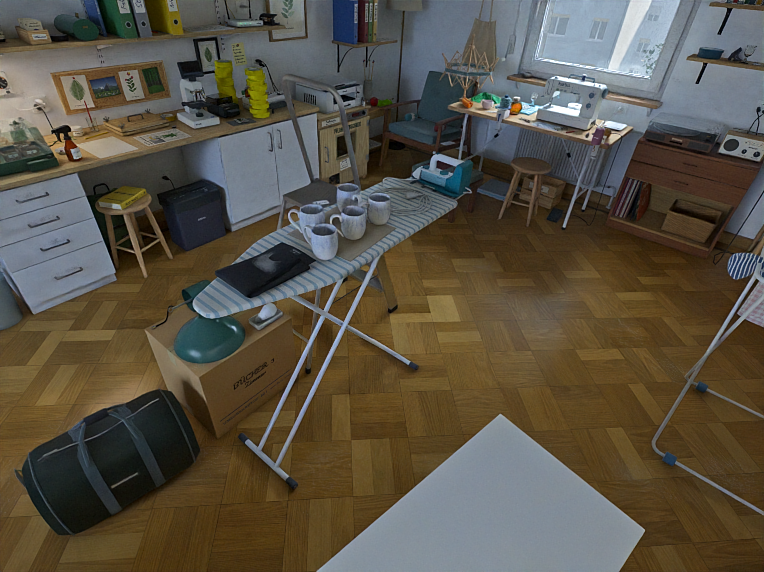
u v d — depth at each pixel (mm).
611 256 3222
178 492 1688
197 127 2773
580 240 3391
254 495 1692
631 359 2377
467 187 1869
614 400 2145
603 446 1936
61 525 1454
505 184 4084
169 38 2613
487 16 3874
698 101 3191
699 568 1556
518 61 3872
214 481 1729
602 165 3690
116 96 2759
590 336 2511
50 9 2359
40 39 2190
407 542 849
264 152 3124
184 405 1989
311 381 2155
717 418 2086
